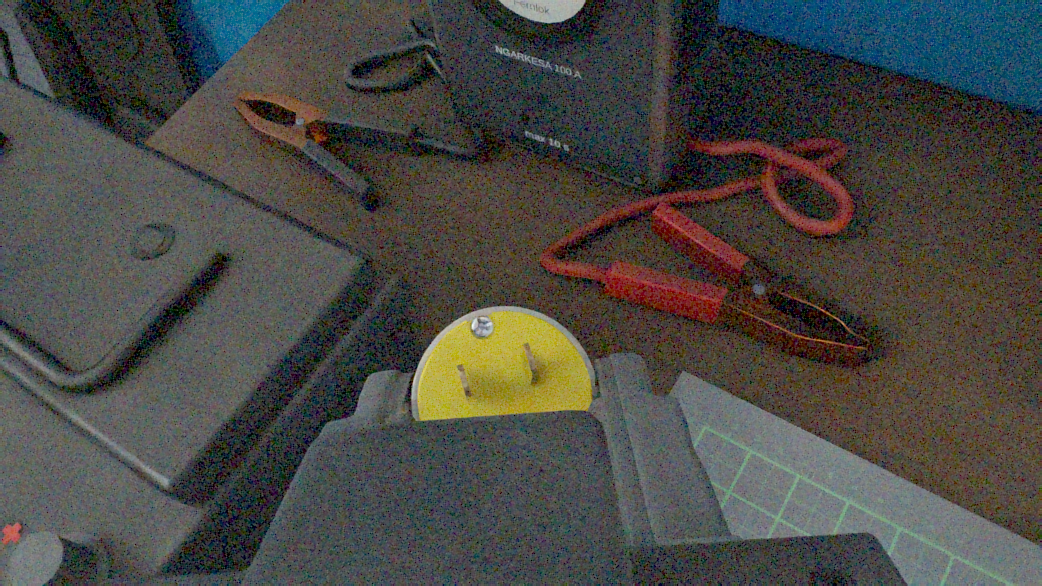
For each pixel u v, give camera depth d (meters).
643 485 0.126
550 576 0.061
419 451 0.080
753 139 0.509
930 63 0.543
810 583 0.089
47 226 0.318
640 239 0.509
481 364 0.164
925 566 0.384
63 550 0.241
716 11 0.473
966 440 0.417
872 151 0.524
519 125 0.538
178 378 0.272
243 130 0.606
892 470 0.413
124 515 0.265
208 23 1.017
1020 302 0.454
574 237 0.505
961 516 0.394
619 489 0.128
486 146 0.558
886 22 0.537
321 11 0.671
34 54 1.100
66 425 0.287
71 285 0.300
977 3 0.494
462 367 0.148
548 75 0.484
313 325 0.280
